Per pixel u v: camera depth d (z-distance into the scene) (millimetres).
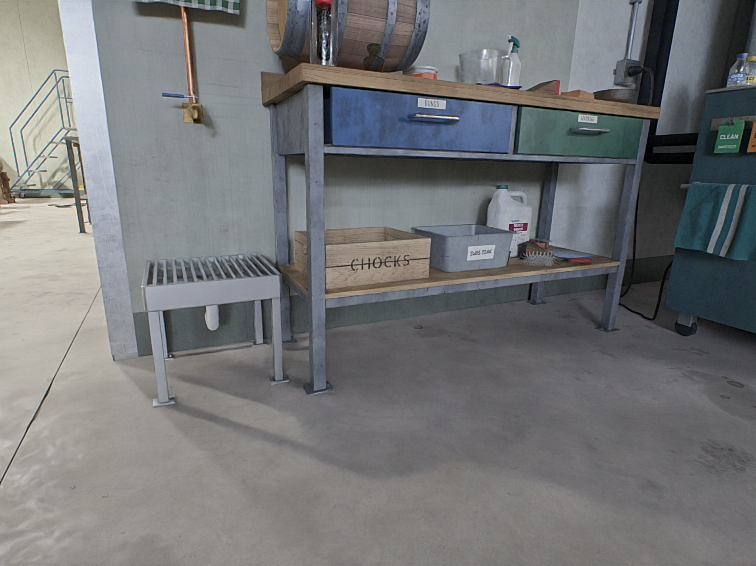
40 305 1976
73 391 1242
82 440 1024
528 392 1291
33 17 7130
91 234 3946
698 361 1530
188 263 1435
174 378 1330
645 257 2561
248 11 1365
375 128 1132
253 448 1009
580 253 1879
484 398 1251
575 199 2193
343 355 1518
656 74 2127
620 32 2053
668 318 1980
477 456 997
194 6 1231
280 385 1301
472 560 731
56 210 5818
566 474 944
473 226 1739
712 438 1084
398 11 1193
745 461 999
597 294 2346
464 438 1063
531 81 1899
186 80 1338
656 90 2138
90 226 4436
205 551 737
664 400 1261
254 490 878
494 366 1457
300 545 753
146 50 1276
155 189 1373
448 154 1263
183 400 1207
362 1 1139
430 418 1145
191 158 1396
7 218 4913
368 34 1191
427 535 779
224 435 1055
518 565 724
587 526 806
